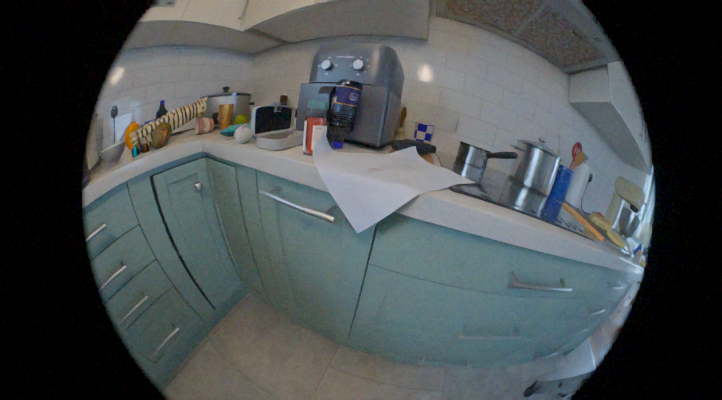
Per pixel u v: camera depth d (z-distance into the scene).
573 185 0.469
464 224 0.239
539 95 0.487
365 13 0.440
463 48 0.550
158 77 0.284
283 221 0.395
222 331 0.522
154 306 0.187
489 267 0.269
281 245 0.432
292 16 0.440
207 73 0.594
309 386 0.439
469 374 0.502
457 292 0.311
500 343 0.342
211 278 0.513
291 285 0.506
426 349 0.449
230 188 0.423
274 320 0.720
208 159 0.429
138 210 0.190
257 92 0.941
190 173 0.383
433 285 0.321
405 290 0.347
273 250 0.446
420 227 0.285
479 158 0.541
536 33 0.270
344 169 0.279
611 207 0.303
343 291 0.411
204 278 0.468
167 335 0.194
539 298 0.249
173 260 0.324
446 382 0.485
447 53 0.586
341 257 0.364
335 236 0.358
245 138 0.354
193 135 0.448
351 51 0.374
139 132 0.184
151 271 0.218
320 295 0.469
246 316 0.673
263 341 0.583
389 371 0.573
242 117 0.587
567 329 0.227
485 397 0.328
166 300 0.254
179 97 0.484
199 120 0.434
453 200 0.242
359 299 0.437
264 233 0.431
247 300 0.767
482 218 0.227
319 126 0.303
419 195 0.246
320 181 0.288
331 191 0.270
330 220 0.279
